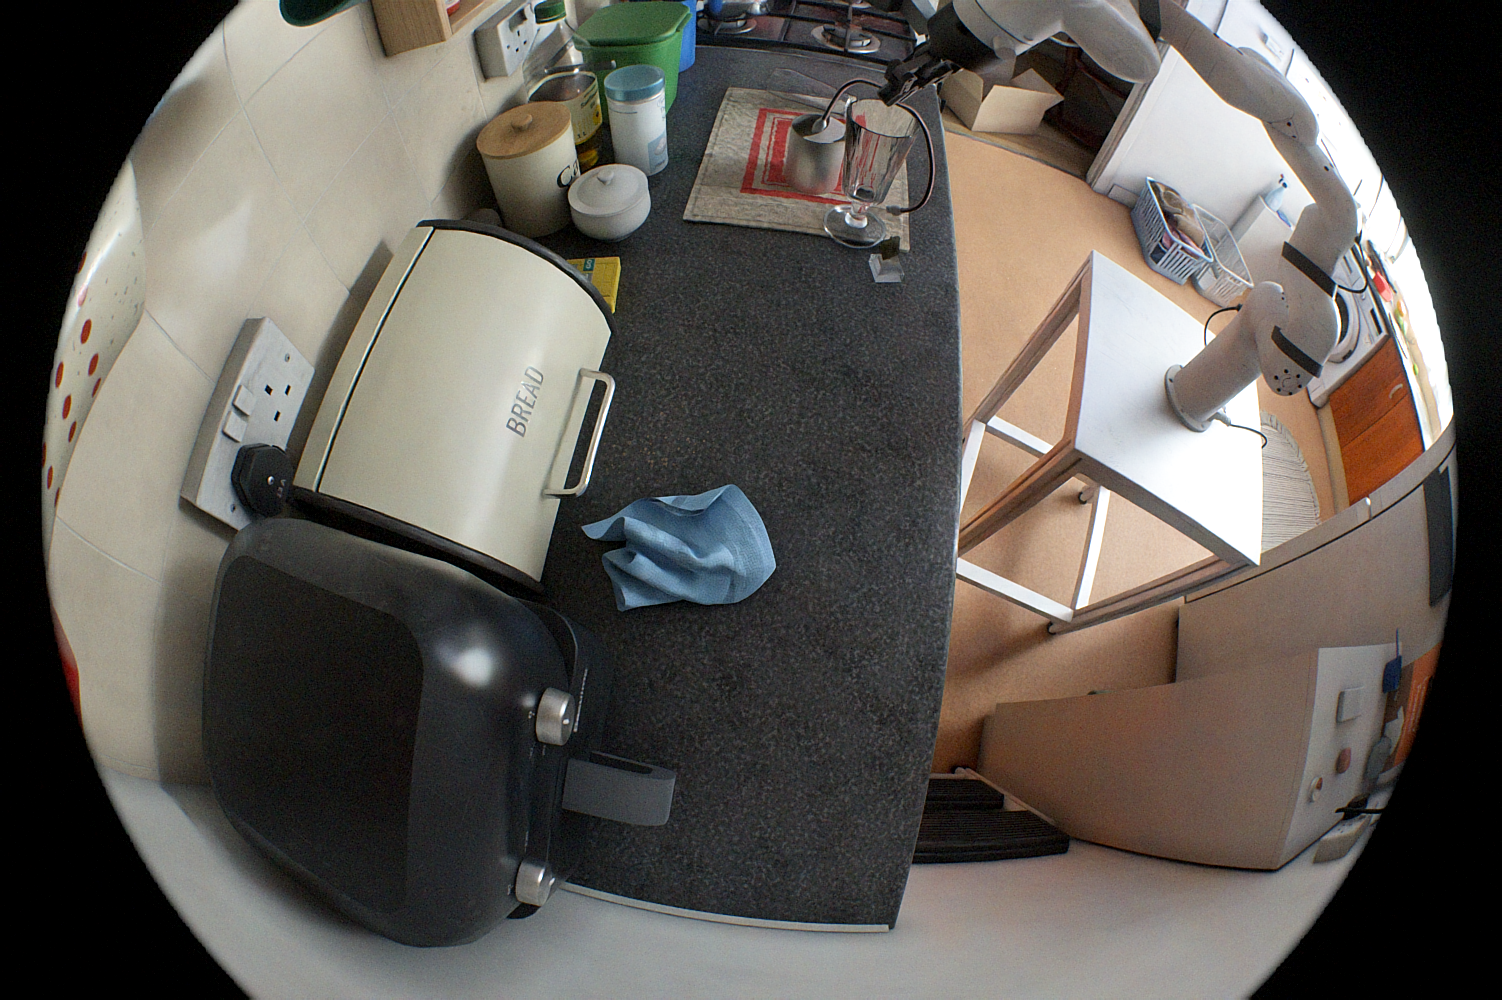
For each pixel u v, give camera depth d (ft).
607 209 1.914
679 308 2.035
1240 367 1.988
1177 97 4.507
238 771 0.598
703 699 1.623
